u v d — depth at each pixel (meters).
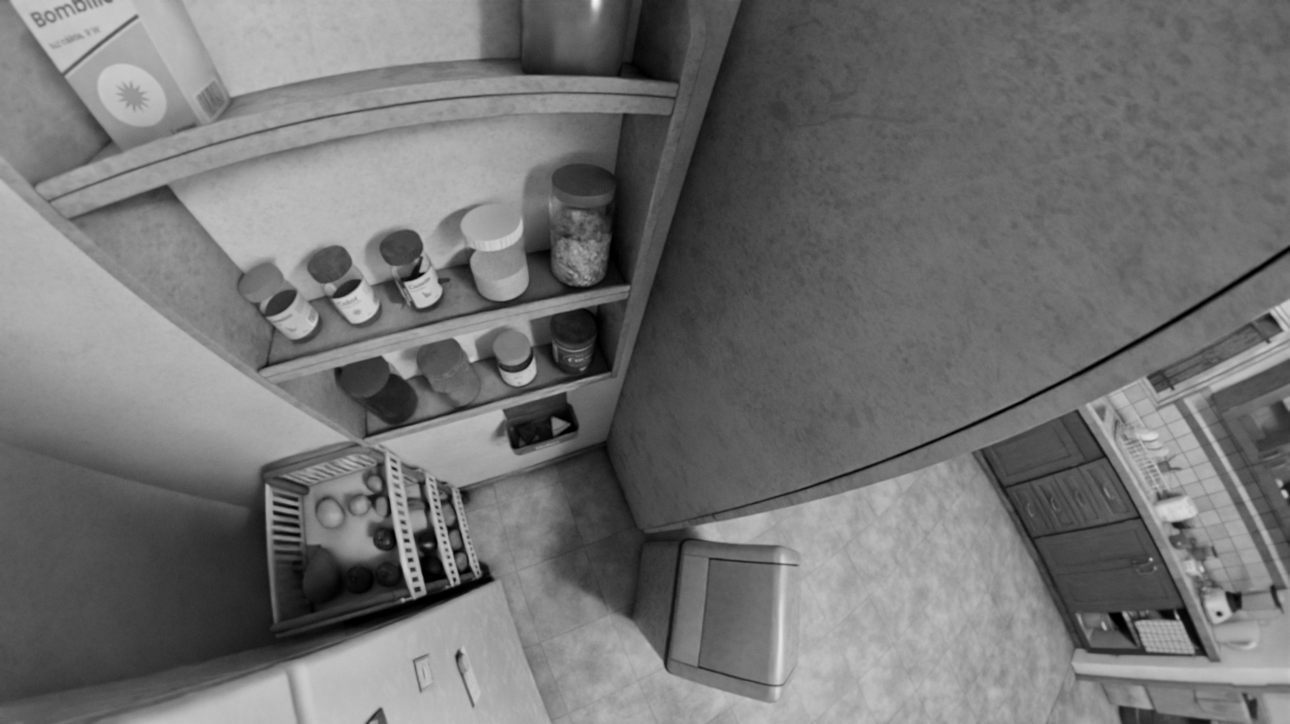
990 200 0.153
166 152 0.103
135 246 0.133
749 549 0.730
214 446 0.431
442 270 0.405
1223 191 0.055
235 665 0.220
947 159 0.169
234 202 0.212
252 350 0.262
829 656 1.204
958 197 0.170
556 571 1.239
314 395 0.366
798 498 0.394
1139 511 1.004
